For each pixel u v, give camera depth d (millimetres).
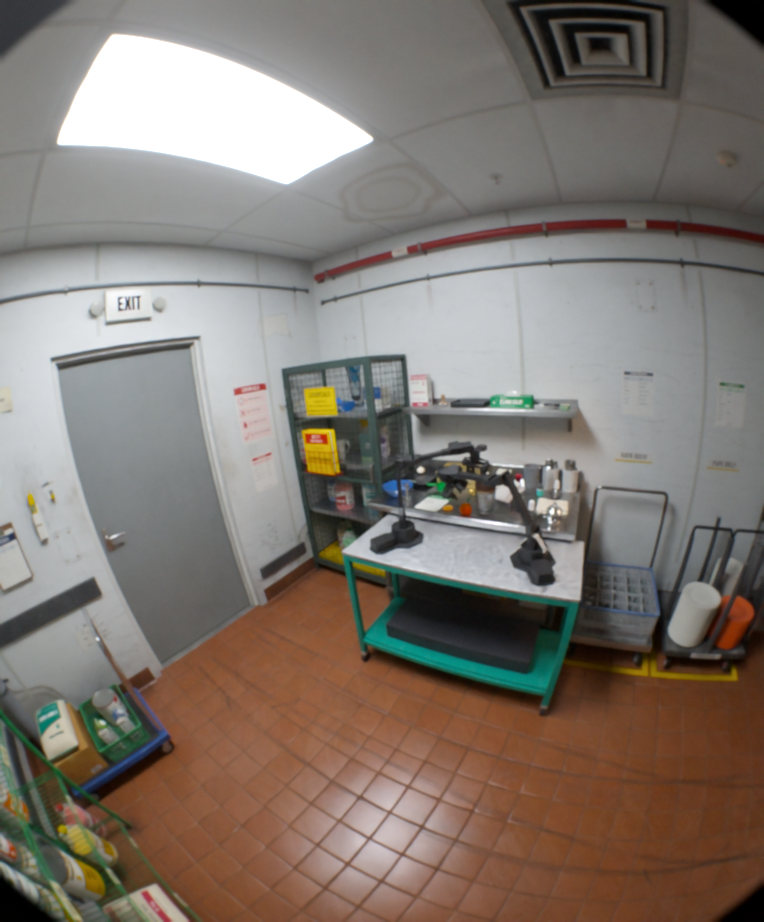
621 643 1522
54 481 1239
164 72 357
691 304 1351
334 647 2092
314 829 899
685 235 1210
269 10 254
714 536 1507
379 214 1829
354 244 2359
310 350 2812
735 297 1153
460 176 1355
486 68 549
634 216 1351
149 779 980
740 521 1460
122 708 1192
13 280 838
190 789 998
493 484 1447
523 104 715
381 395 2413
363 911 498
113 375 1564
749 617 1065
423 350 2408
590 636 1646
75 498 1349
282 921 403
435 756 1270
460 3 269
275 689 1737
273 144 937
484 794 1024
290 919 422
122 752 960
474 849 760
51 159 433
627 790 804
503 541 1652
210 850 691
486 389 2251
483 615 1834
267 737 1397
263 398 2451
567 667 1655
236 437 2282
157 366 1807
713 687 1094
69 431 1367
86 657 1307
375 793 1095
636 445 1802
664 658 1461
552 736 1244
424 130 952
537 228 1639
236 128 769
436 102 763
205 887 482
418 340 2404
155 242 1505
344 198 1555
